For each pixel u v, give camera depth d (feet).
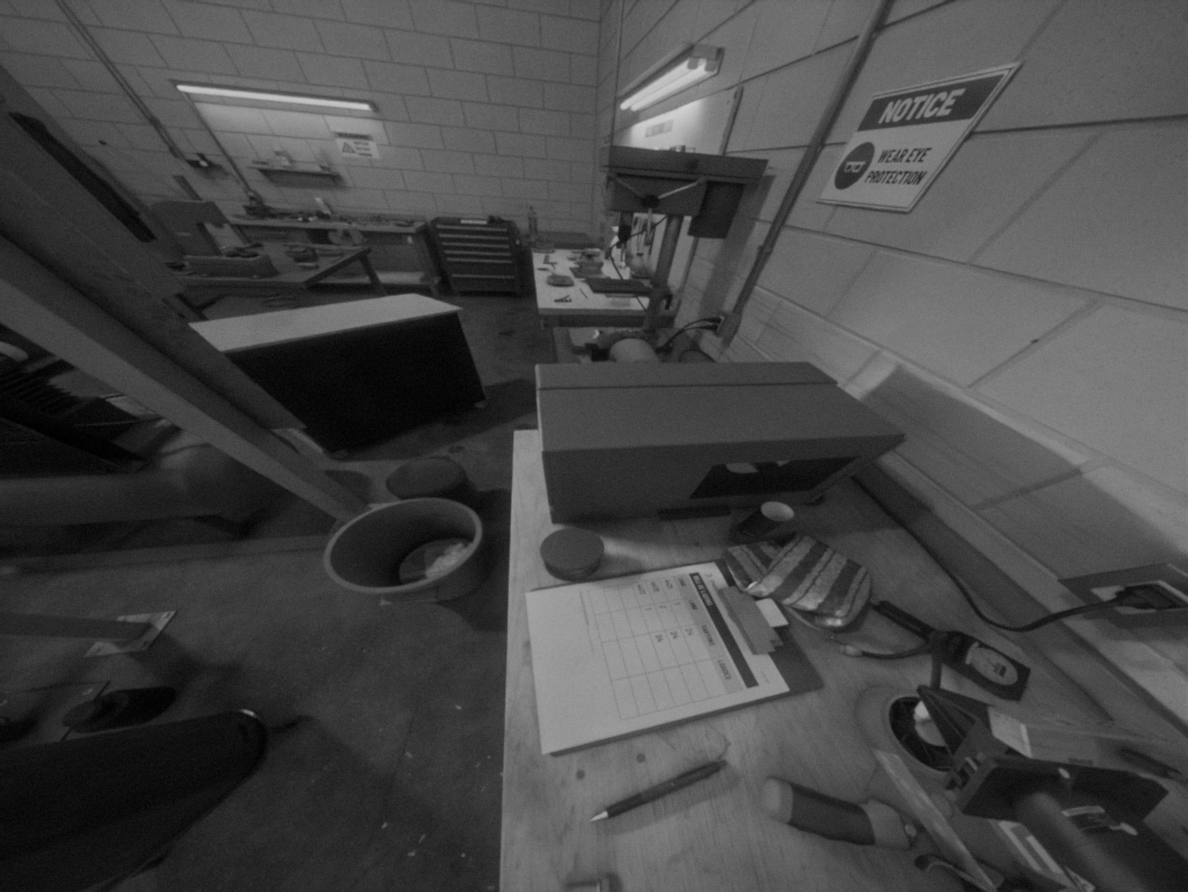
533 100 9.515
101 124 8.911
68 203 1.784
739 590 1.762
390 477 4.148
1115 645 1.449
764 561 1.865
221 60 8.267
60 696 3.086
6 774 1.518
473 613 3.907
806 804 1.087
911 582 1.875
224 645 3.502
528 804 1.129
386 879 2.430
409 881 2.429
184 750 2.135
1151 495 1.322
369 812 2.673
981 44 1.671
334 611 3.829
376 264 12.727
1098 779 0.741
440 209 11.472
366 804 2.705
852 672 1.503
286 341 4.055
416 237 10.711
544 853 1.050
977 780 0.801
